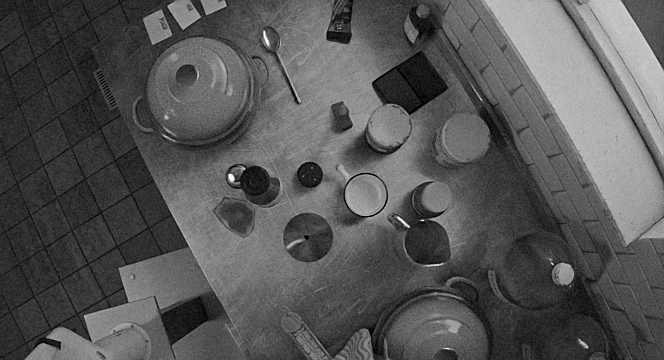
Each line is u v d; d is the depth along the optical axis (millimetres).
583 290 1152
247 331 1189
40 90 2190
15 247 2102
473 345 1039
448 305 1076
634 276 913
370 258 1209
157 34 1274
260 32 1275
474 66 1163
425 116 1248
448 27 1178
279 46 1260
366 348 1091
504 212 1220
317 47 1270
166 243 2106
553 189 1099
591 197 949
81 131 2164
